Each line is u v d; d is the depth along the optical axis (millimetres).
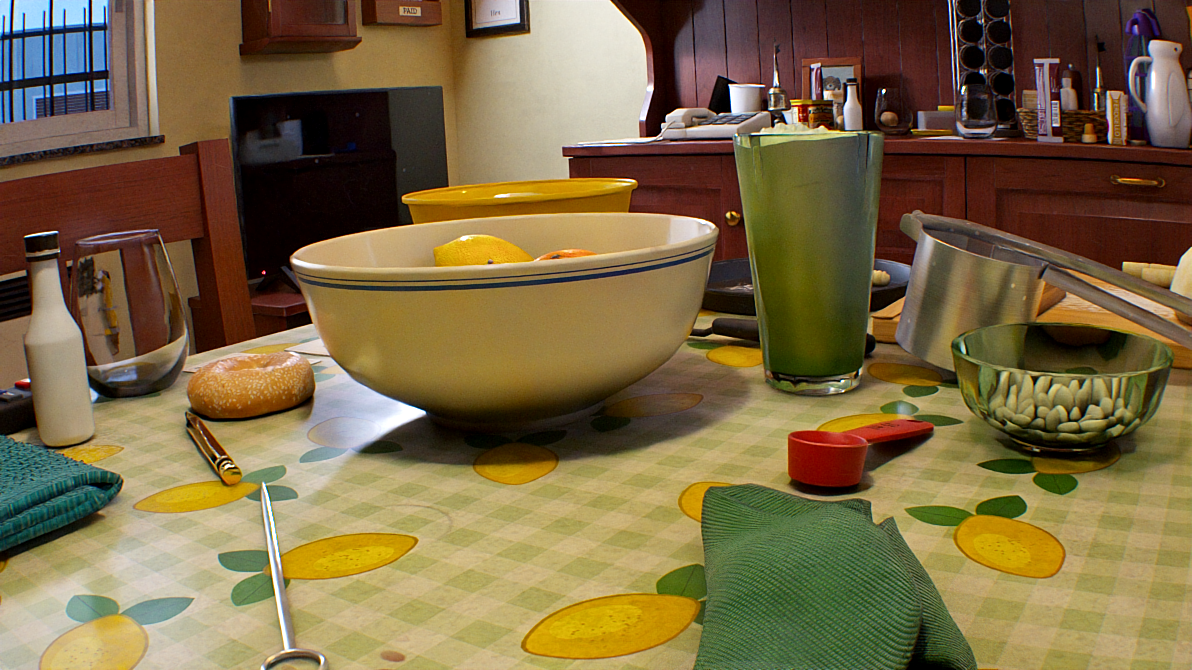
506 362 489
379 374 513
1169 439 459
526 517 433
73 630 331
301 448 542
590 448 519
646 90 2819
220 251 942
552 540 407
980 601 326
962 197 1933
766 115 2364
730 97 2509
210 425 593
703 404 585
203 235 938
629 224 670
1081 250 1811
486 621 341
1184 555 332
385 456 523
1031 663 281
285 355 646
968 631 307
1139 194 1716
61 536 420
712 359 689
